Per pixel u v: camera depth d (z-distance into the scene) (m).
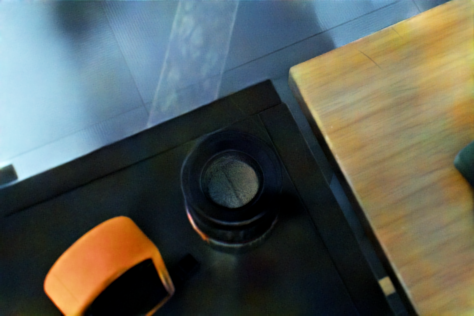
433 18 0.547
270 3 1.566
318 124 0.512
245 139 0.422
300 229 0.482
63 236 0.474
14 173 0.572
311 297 0.464
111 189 0.488
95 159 0.499
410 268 0.474
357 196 0.492
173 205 0.485
